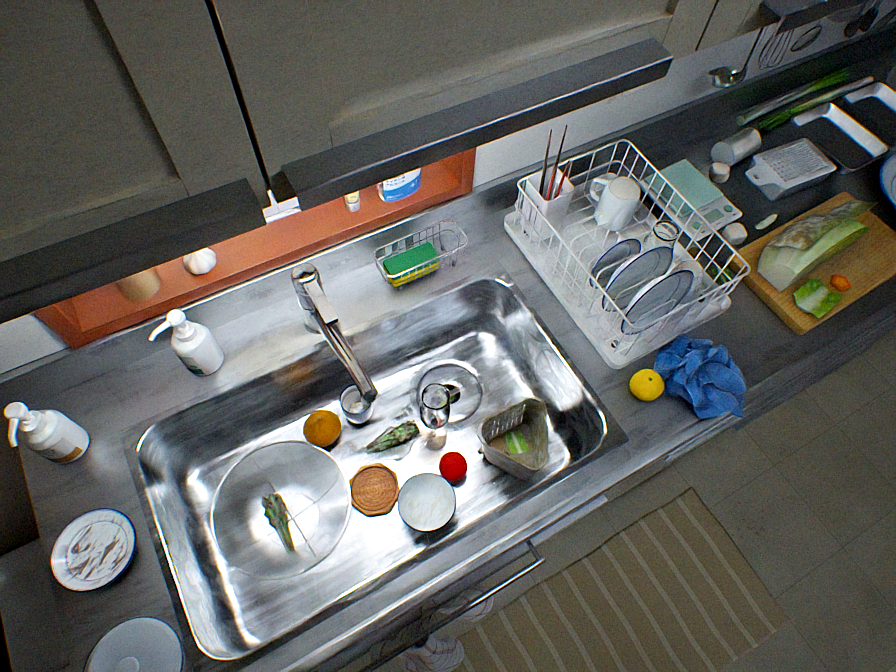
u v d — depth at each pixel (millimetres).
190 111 413
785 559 1821
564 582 1745
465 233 1290
